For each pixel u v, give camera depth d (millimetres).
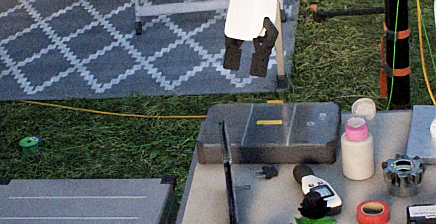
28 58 4511
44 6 4980
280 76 4052
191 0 4875
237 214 2070
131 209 2248
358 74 4108
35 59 4495
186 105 4029
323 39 4401
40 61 4471
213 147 2218
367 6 4616
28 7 4987
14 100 4179
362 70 4124
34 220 2248
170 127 3878
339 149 2239
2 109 4128
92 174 3670
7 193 2350
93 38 4619
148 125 3911
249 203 2099
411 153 2167
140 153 3759
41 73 4371
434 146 2181
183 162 3679
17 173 3724
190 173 2214
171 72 4264
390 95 3698
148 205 2255
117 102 4072
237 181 2171
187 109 4001
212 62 4304
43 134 3945
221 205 2102
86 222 2223
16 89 4274
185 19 4699
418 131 2238
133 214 2231
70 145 3856
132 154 3759
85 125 3972
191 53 4398
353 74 4112
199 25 4630
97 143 3849
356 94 3973
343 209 2050
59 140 3890
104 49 4510
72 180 2370
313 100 3936
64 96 4177
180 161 3674
